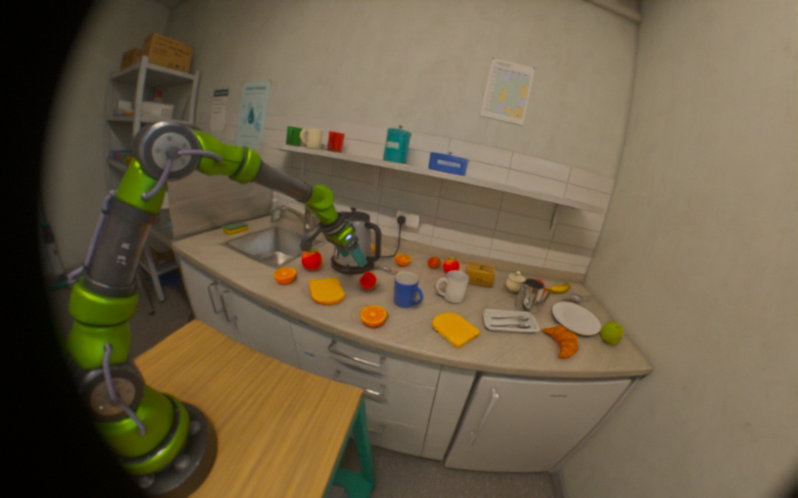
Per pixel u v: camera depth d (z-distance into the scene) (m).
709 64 0.430
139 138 0.098
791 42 0.170
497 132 0.939
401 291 0.609
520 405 0.532
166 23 0.738
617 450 0.453
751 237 0.310
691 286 0.456
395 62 0.885
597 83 0.871
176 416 0.112
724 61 0.374
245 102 0.925
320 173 1.004
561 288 0.909
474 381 0.593
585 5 0.786
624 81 0.859
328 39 0.858
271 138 0.970
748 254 0.311
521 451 0.604
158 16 0.638
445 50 0.869
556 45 0.844
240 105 0.928
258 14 0.807
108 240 0.077
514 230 1.026
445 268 0.885
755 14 0.237
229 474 0.120
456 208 1.015
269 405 0.259
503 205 1.004
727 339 0.305
